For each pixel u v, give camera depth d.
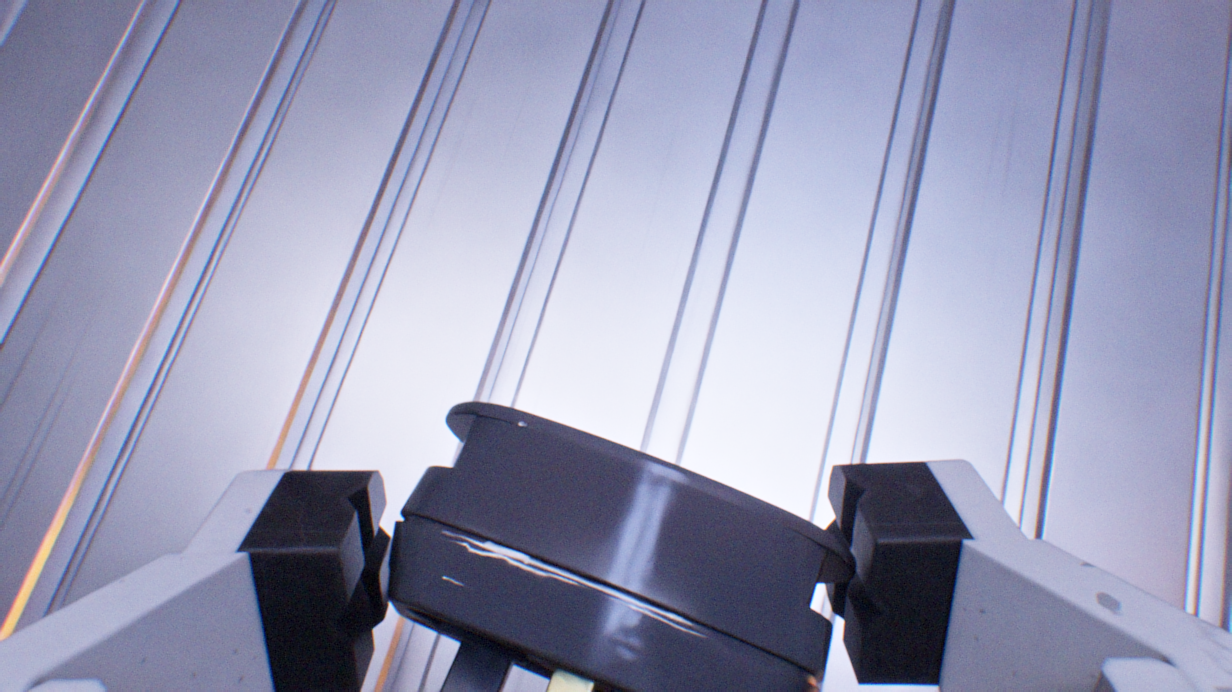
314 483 0.095
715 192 0.253
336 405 0.233
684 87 0.262
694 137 0.257
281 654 0.089
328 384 0.247
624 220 0.249
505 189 0.252
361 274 0.252
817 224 0.248
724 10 0.270
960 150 0.255
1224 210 0.261
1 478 0.227
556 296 0.242
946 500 0.092
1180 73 0.262
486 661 0.103
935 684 0.093
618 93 0.261
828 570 0.091
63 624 0.074
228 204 0.260
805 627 0.080
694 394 0.234
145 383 0.243
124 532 0.223
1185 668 0.068
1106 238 0.246
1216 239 0.259
